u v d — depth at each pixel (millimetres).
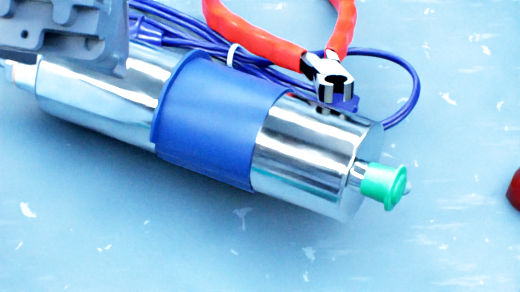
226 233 707
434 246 711
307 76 684
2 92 735
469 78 758
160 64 680
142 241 702
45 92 694
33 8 445
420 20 773
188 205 712
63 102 692
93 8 440
